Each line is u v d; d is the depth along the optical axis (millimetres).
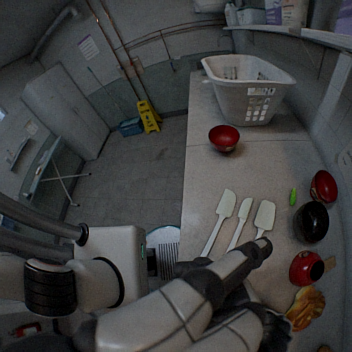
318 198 243
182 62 1396
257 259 75
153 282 824
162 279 824
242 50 878
